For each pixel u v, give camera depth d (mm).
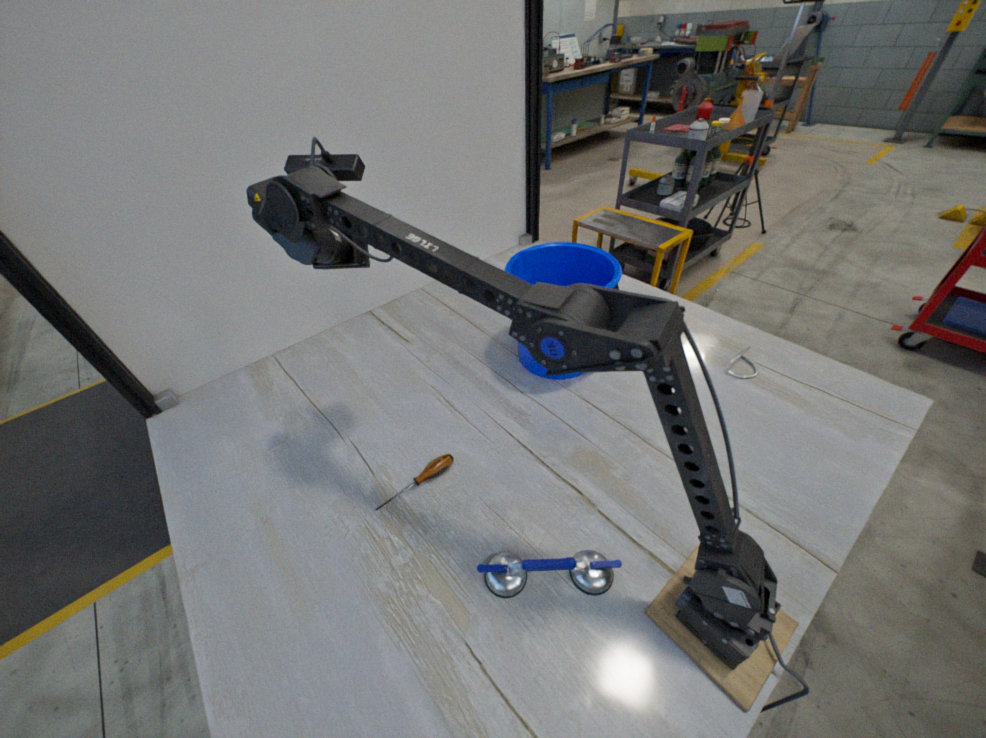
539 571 686
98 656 1279
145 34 741
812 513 727
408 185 1214
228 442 953
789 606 621
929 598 1234
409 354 1154
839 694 1083
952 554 1322
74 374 2396
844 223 3152
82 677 1237
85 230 817
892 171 3904
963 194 3396
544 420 934
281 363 1165
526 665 589
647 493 779
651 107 6918
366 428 955
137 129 794
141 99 778
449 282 462
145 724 1141
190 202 902
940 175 3743
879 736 1018
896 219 3140
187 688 1197
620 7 6545
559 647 603
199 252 959
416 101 1108
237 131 894
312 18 881
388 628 638
